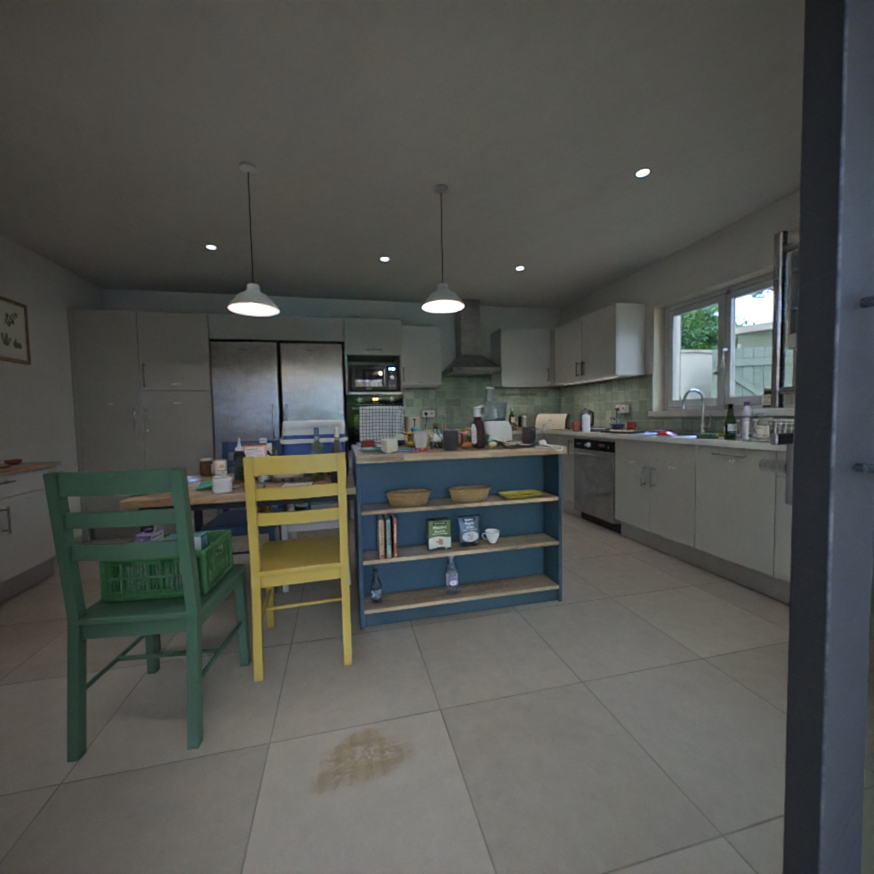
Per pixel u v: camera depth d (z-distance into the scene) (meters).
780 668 1.645
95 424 3.582
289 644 1.901
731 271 2.949
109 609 1.348
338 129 1.887
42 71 1.542
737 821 1.038
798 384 0.405
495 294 4.531
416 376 4.484
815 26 0.381
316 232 2.926
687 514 2.722
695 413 3.253
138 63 1.517
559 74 1.608
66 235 2.886
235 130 1.879
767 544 2.214
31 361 3.079
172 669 1.729
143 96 1.671
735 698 1.480
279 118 1.810
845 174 0.365
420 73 1.589
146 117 1.787
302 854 0.983
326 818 1.070
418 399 4.828
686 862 0.947
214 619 2.156
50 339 3.290
